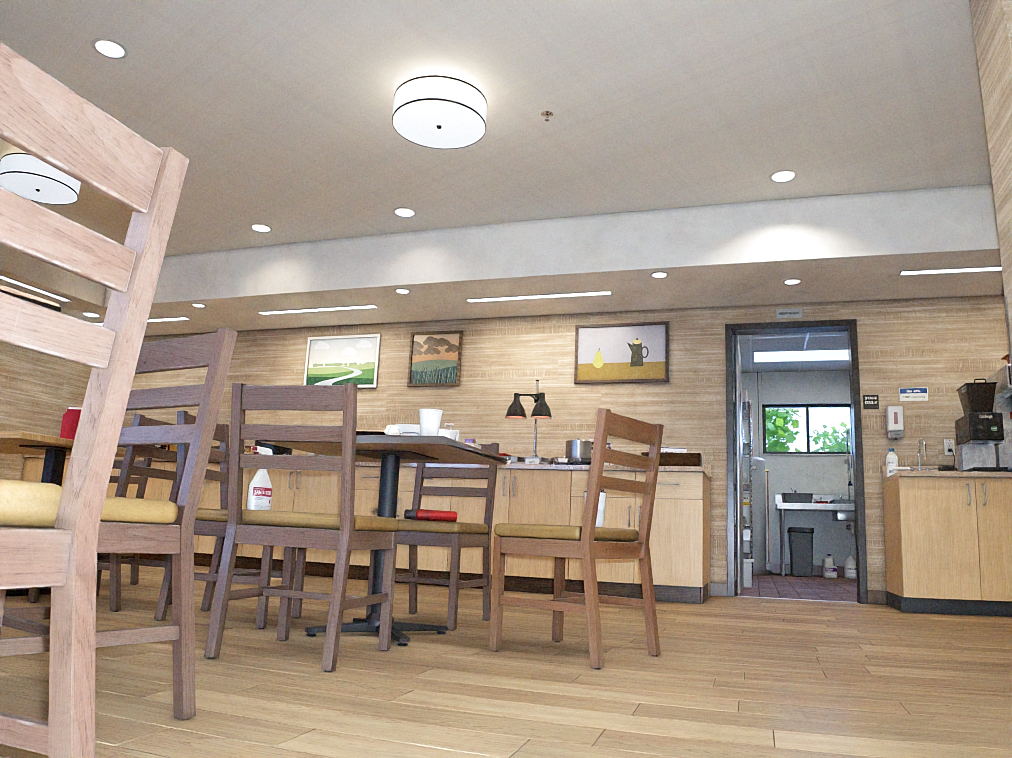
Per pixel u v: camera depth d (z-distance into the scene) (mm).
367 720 1630
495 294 6016
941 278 5147
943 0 3082
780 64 3611
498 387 6531
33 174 4686
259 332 7460
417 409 6735
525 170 4856
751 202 5132
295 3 3332
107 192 793
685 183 4924
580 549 2506
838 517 9113
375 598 2472
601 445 2525
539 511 5312
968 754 1492
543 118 4224
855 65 3576
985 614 4558
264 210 5654
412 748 1439
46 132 711
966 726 1731
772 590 6455
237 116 4319
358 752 1394
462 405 6605
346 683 2000
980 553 4558
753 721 1759
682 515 4998
